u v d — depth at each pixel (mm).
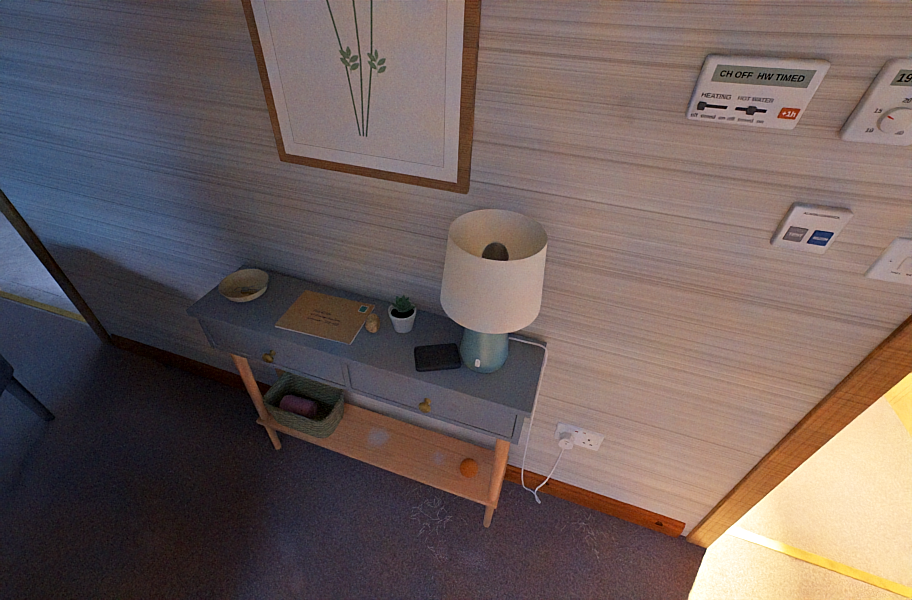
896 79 612
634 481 1414
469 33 748
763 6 626
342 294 1264
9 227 2943
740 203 791
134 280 1696
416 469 1445
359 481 1625
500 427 1054
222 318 1168
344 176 1050
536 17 720
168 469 1641
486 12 740
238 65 961
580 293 1030
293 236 1239
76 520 1497
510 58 770
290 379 1611
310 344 1102
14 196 1601
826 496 1644
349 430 1554
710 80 673
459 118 845
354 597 1336
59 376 1974
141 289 1721
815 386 974
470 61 775
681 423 1182
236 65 963
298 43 861
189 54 986
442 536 1481
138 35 1002
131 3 959
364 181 1039
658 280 941
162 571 1381
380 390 1132
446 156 904
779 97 659
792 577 1428
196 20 930
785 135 708
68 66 1131
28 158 1431
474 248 997
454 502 1574
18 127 1350
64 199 1509
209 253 1424
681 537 1505
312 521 1507
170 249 1485
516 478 1616
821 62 624
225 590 1344
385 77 844
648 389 1145
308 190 1115
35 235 1724
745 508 1283
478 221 944
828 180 727
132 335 2014
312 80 899
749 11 633
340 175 1052
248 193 1194
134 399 1885
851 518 1585
